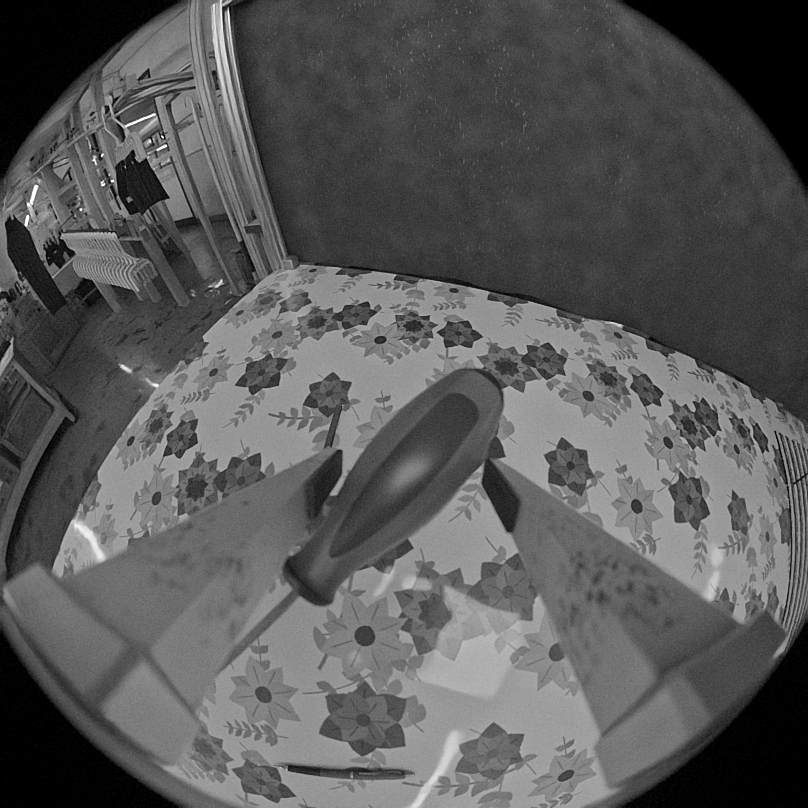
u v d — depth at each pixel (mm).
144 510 289
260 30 182
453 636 215
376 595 242
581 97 203
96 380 1533
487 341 433
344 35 200
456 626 221
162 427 369
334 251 585
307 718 166
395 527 72
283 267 612
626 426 331
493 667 194
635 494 276
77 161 837
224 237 2866
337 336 457
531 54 174
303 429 357
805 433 253
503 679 185
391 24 179
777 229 134
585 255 384
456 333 446
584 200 321
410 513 72
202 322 1759
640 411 343
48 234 1649
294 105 324
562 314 472
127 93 328
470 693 180
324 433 352
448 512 288
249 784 97
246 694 175
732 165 132
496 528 274
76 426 1278
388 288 532
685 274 315
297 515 62
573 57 155
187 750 108
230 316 523
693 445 301
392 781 122
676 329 390
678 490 268
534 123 262
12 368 2158
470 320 465
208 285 2101
